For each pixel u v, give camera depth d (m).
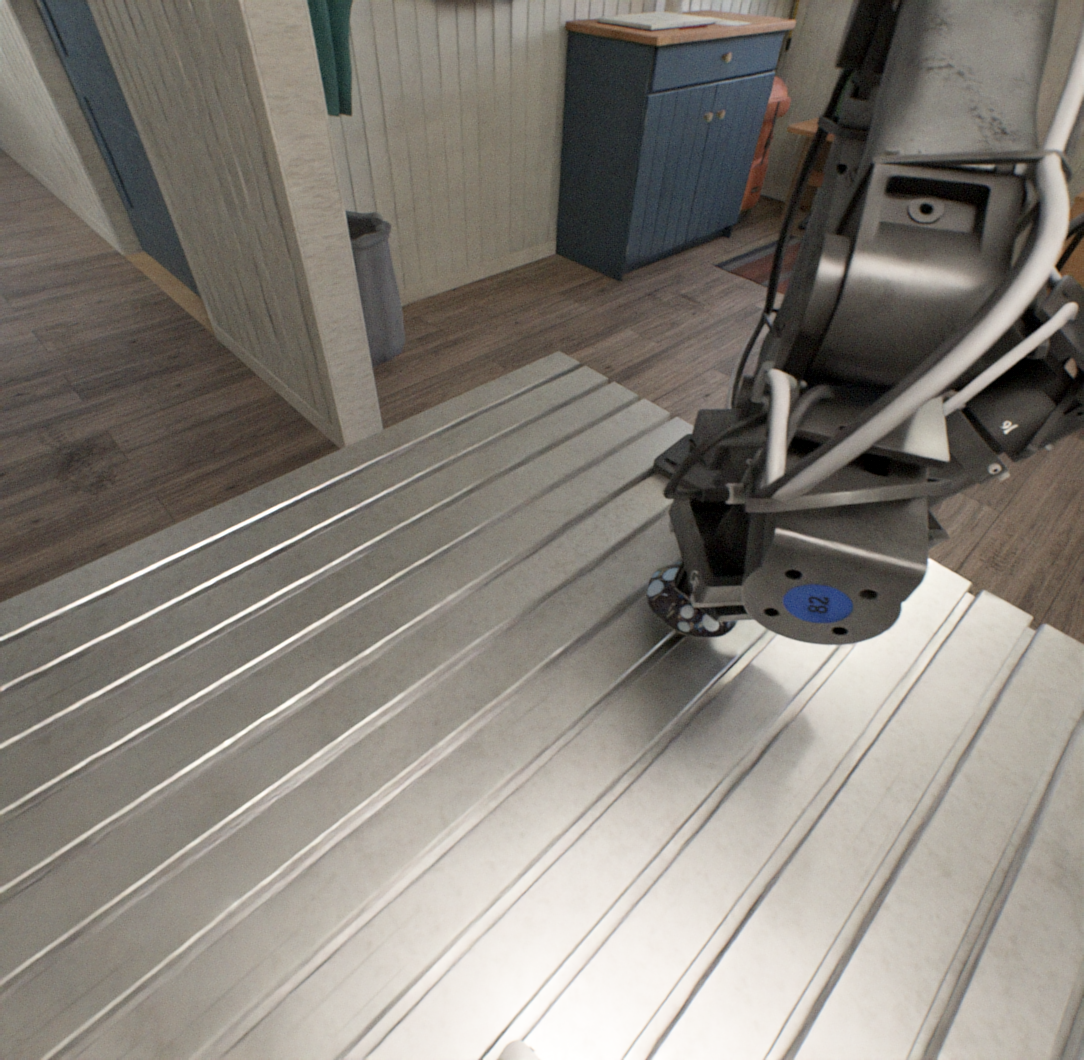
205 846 0.382
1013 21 0.235
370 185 2.213
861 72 0.351
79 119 2.488
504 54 2.285
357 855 0.370
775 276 0.469
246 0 1.112
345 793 0.396
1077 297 0.350
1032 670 0.480
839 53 0.359
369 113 2.068
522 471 0.630
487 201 2.593
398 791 0.410
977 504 1.808
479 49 2.209
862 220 0.217
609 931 0.357
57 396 2.036
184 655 0.475
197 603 0.498
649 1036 0.324
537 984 0.329
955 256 0.208
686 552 0.364
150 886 0.366
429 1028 0.314
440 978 0.330
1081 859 0.384
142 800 0.390
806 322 0.230
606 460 0.647
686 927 0.349
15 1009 0.316
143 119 1.787
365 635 0.482
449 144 2.330
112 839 0.372
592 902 0.357
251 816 0.395
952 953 0.346
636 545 0.561
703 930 0.349
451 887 0.360
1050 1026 0.325
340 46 1.282
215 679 0.450
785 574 0.241
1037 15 0.234
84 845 0.377
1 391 2.044
